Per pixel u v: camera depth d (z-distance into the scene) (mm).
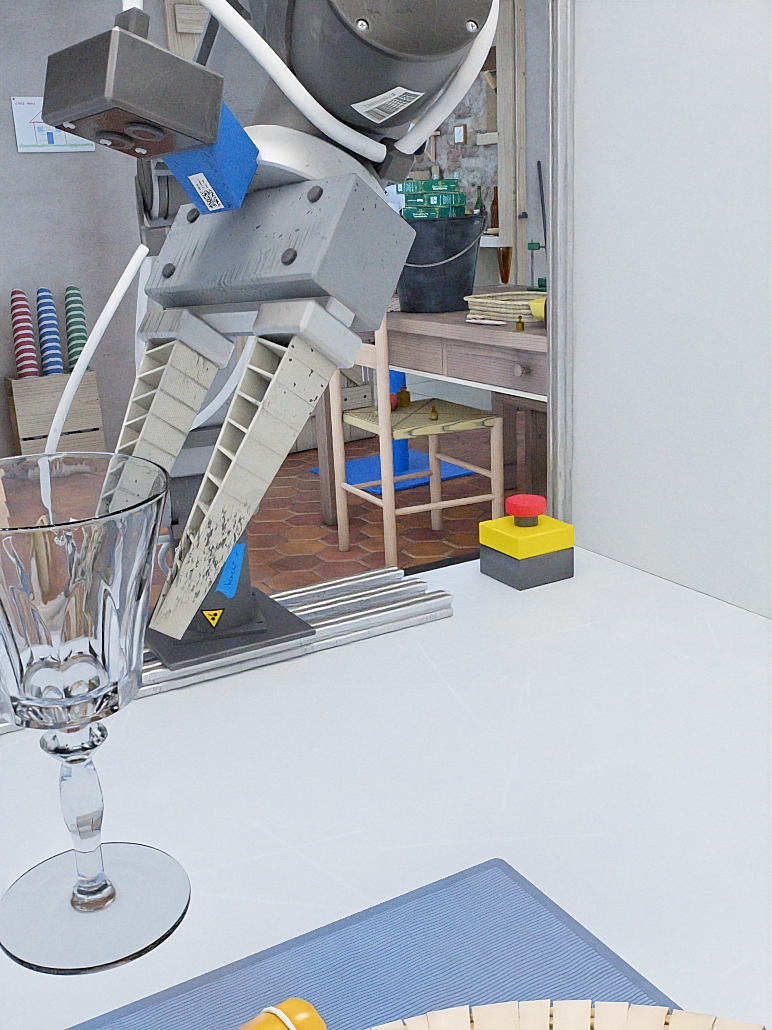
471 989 507
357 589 1024
